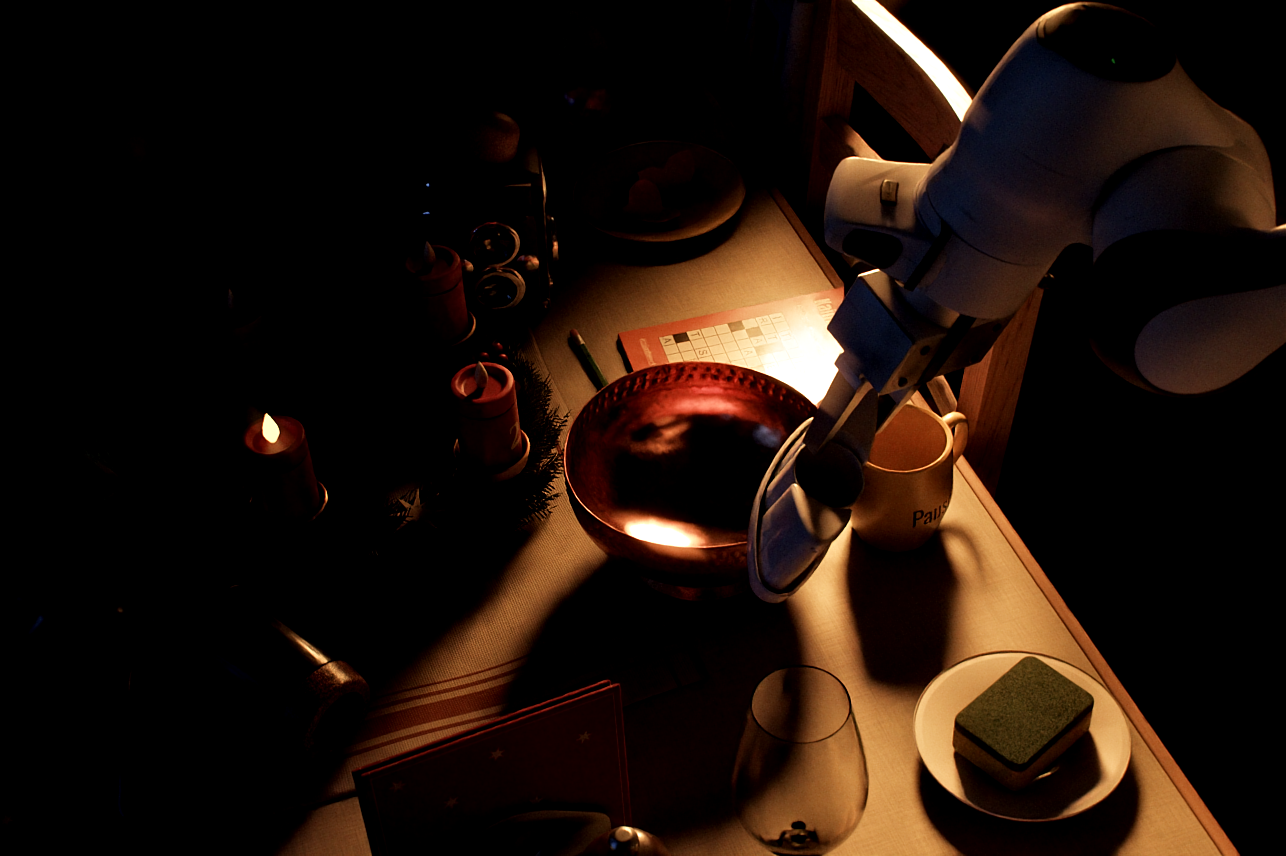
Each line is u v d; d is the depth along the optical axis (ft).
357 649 4.655
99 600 4.825
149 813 4.327
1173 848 4.130
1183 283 3.119
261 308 4.917
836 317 3.740
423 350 5.123
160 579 4.869
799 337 5.424
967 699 4.409
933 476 4.623
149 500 5.087
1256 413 6.316
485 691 4.538
